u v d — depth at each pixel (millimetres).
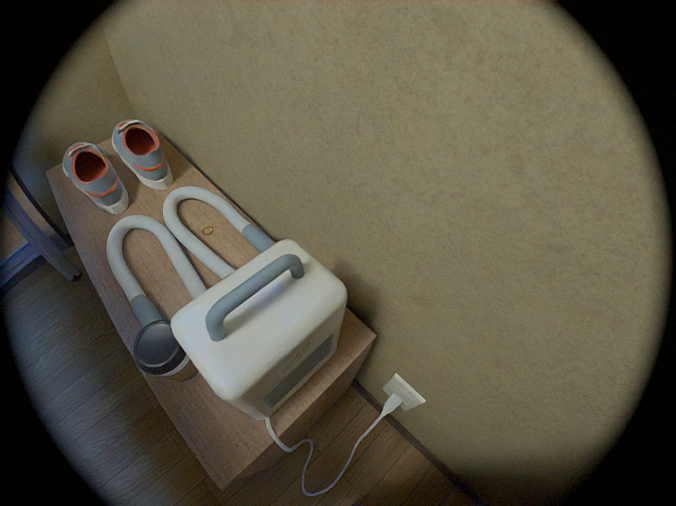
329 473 678
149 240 533
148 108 739
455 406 438
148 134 681
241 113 397
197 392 391
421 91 199
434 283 310
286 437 446
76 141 815
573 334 216
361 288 439
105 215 561
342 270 450
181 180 631
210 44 351
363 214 330
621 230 152
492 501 574
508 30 139
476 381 357
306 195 398
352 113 257
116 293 466
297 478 667
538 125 158
